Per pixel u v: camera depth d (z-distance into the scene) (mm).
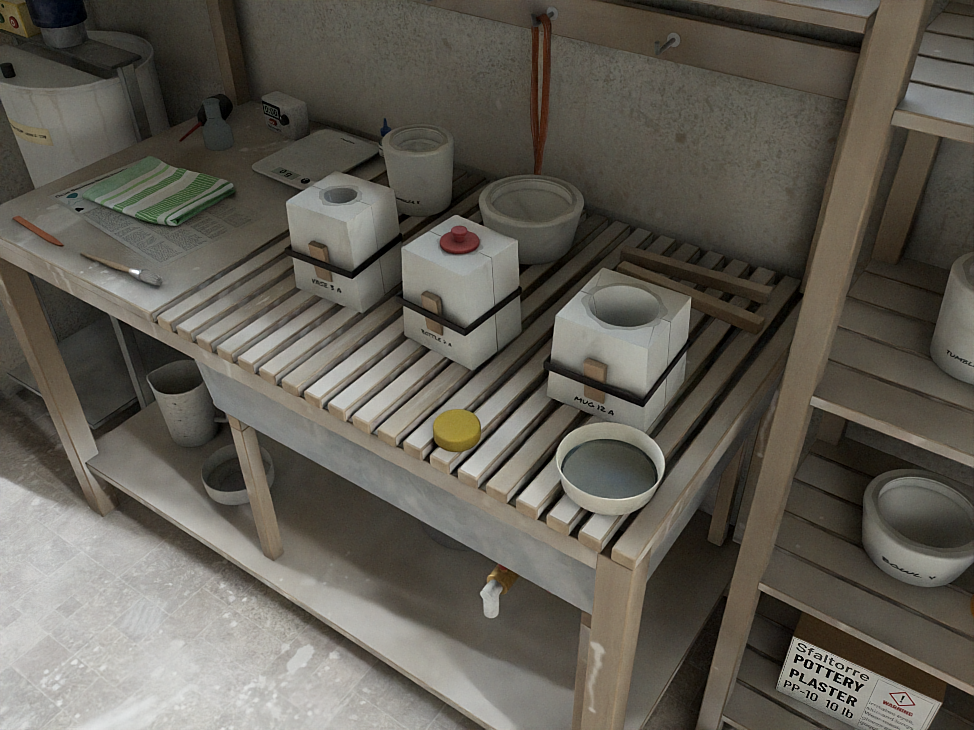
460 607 1776
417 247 1319
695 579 1822
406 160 1628
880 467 1586
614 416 1260
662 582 1817
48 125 1986
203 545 2131
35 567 2090
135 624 1968
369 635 1731
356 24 1839
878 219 1426
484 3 1585
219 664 1891
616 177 1668
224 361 1432
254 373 1391
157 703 1826
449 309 1320
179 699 1832
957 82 967
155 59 2289
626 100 1572
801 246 1526
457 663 1683
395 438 1257
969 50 1034
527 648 1705
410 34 1771
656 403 1256
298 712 1806
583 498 1113
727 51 1379
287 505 1985
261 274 1566
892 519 1457
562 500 1161
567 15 1504
